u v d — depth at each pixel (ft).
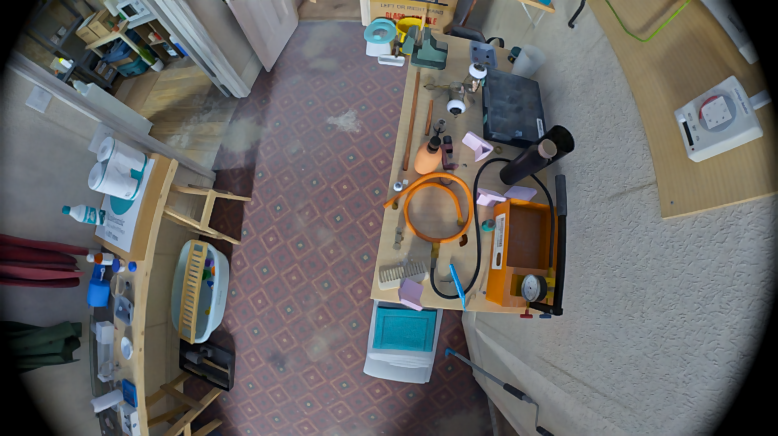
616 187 1.509
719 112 0.500
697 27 0.543
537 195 2.462
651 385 0.747
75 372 1.514
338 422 4.007
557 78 2.422
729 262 0.499
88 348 1.886
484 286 2.236
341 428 3.967
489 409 4.031
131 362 1.956
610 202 1.567
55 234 1.583
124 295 2.196
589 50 1.761
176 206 4.203
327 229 5.062
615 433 0.824
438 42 2.689
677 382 0.585
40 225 1.346
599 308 1.462
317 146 5.533
